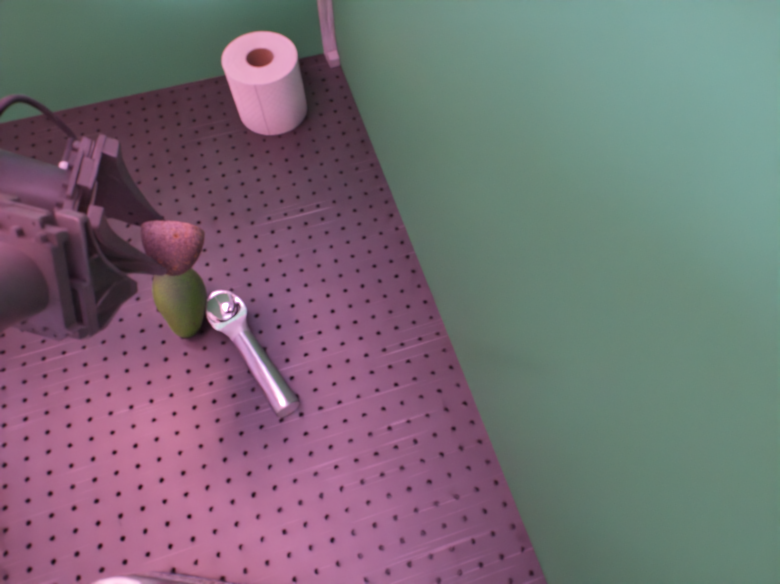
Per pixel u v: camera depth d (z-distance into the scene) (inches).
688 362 9.29
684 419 9.88
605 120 9.61
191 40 32.27
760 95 6.53
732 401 8.51
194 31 31.84
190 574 22.52
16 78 31.01
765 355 7.60
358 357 26.69
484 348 21.43
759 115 6.62
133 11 29.75
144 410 25.50
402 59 21.02
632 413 11.63
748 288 7.55
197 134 32.88
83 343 26.95
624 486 13.00
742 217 7.30
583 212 11.22
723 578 10.14
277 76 29.55
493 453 24.71
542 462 18.48
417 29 18.24
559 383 15.05
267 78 29.48
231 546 22.98
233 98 34.18
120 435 24.99
